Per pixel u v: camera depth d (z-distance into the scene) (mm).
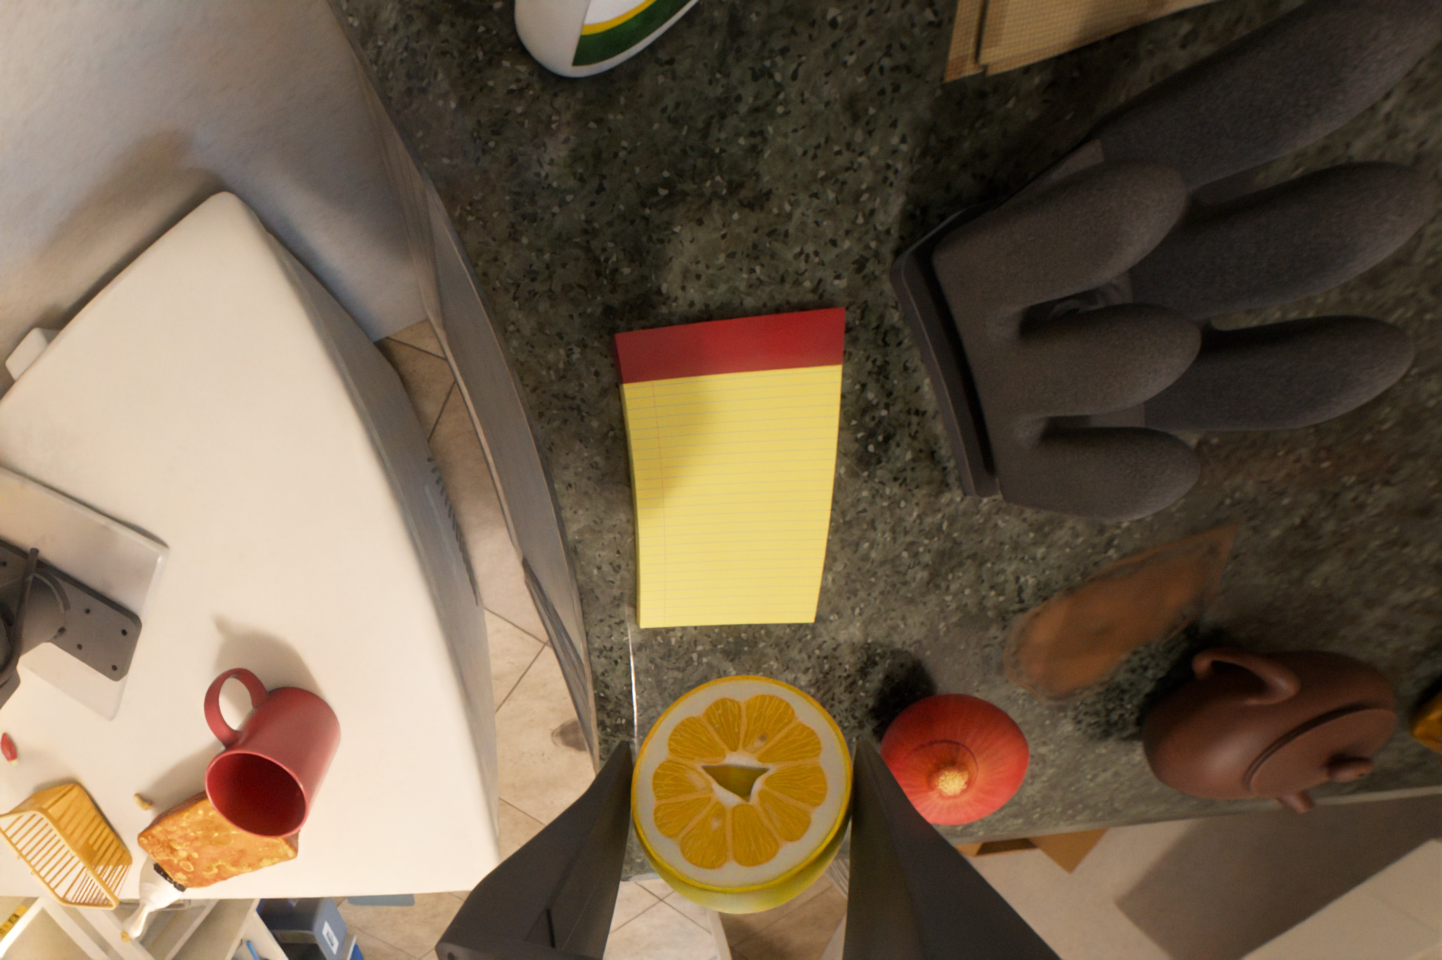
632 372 115
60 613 374
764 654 161
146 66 86
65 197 155
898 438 72
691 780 93
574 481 167
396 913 1816
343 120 144
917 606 100
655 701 210
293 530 290
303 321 196
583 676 369
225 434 258
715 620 162
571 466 163
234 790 383
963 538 73
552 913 86
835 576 119
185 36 75
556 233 93
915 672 114
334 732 369
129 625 366
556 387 141
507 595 929
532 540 459
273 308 192
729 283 76
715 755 89
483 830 394
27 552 361
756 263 66
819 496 102
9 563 364
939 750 96
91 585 364
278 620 342
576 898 94
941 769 95
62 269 223
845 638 131
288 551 302
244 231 162
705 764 91
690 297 87
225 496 289
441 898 1661
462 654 387
